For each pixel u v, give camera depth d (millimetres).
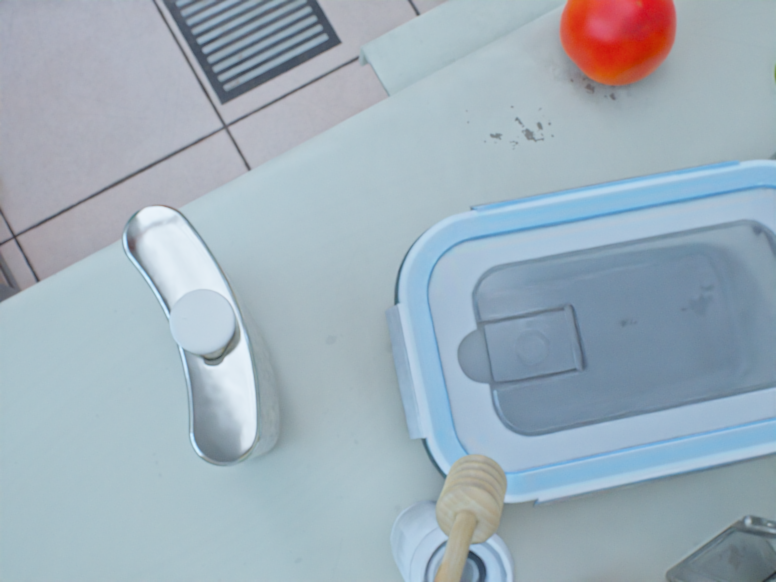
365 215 482
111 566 449
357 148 487
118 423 459
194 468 458
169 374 464
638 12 452
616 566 466
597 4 458
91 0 1378
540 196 407
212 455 321
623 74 472
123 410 460
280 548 456
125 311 467
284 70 1381
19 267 1317
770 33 511
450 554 269
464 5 523
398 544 395
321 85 1384
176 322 310
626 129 498
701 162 498
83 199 1336
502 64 498
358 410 468
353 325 474
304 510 459
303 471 462
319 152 486
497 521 294
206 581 451
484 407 394
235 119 1368
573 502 469
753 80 507
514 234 405
